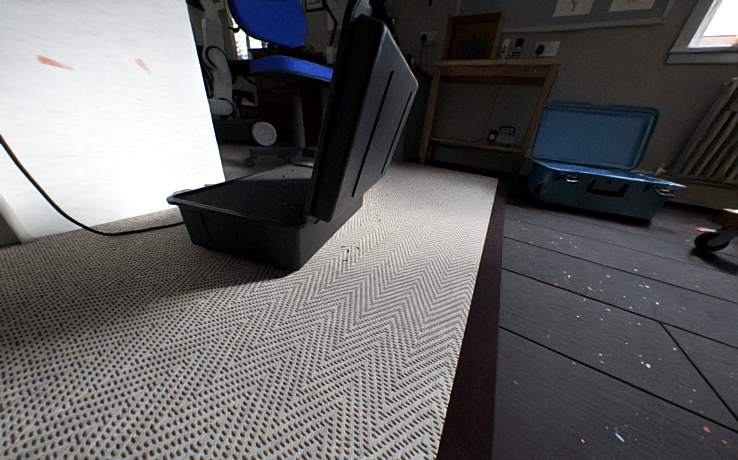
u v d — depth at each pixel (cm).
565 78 157.7
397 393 27.9
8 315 32.3
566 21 147.4
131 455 21.0
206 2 153.6
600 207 109.9
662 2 127.0
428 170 164.8
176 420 23.6
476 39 171.0
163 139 62.3
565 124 132.7
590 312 45.3
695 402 31.0
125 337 31.0
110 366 27.6
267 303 38.8
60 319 32.5
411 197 101.5
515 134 168.0
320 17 231.7
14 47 40.9
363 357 31.7
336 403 26.3
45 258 43.6
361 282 46.1
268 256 45.4
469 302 43.8
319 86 125.9
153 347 30.2
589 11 141.2
